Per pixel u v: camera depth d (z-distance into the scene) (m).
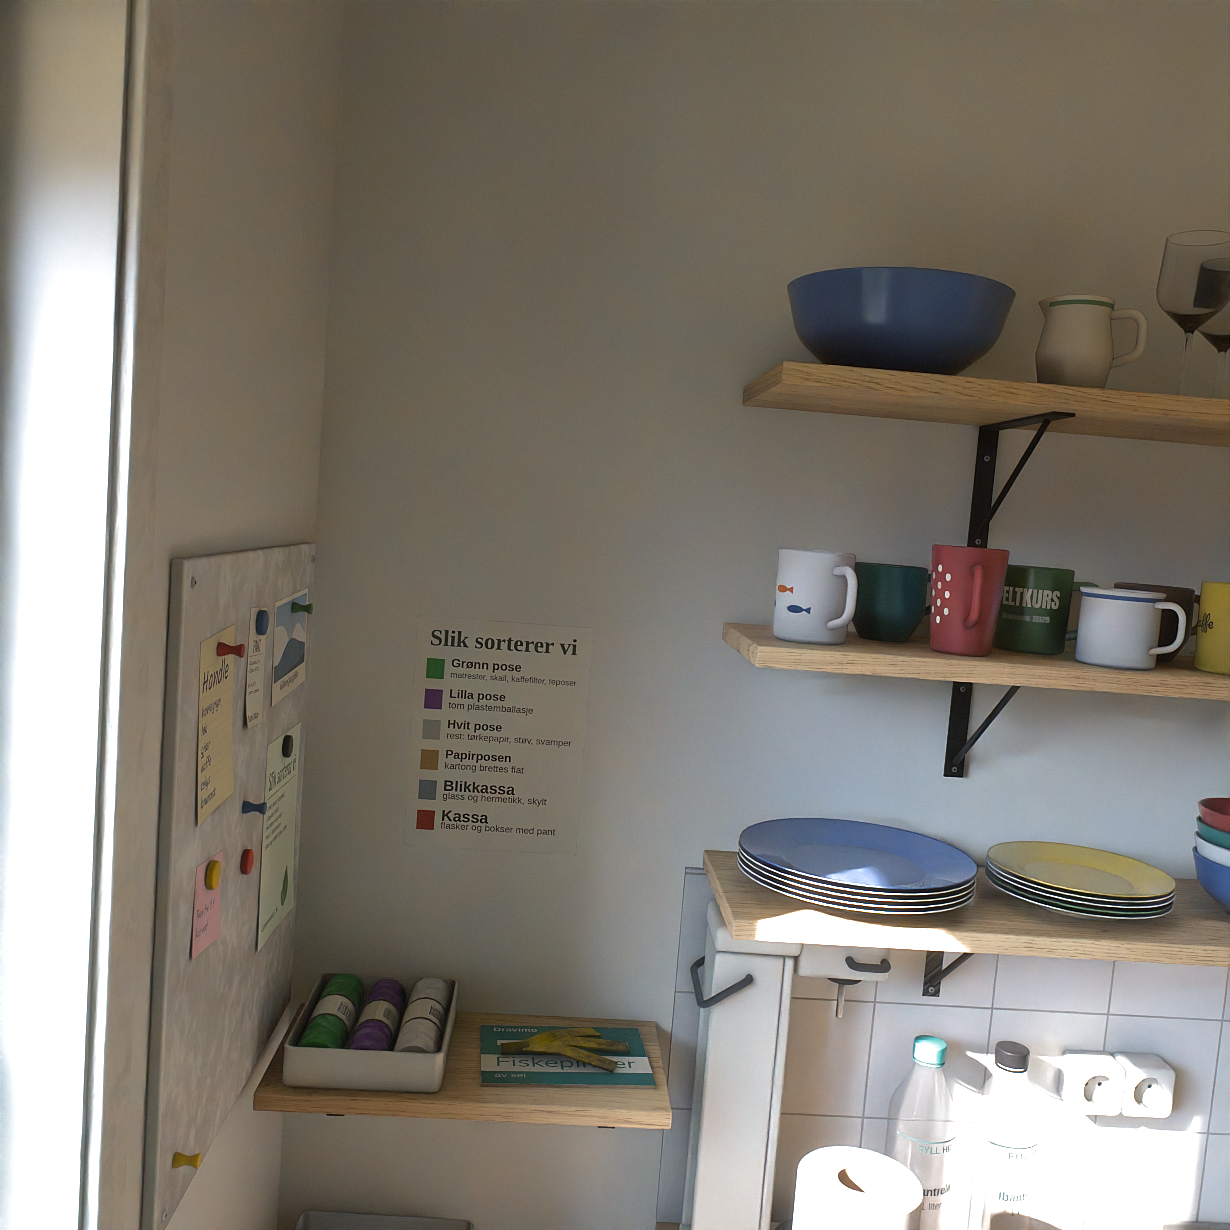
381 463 1.353
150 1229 0.895
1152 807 1.445
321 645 1.368
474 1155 1.435
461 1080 1.240
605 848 1.410
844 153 1.352
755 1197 1.314
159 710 0.852
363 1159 1.428
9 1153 0.753
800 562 1.192
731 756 1.408
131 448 0.725
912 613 1.284
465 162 1.328
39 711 0.728
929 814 1.429
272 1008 1.257
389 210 1.328
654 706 1.398
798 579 1.194
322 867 1.392
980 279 1.133
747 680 1.401
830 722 1.412
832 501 1.387
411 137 1.323
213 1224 1.119
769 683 1.403
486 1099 1.204
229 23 0.898
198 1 0.824
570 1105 1.206
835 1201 1.122
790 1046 1.434
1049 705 1.425
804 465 1.382
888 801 1.425
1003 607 1.302
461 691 1.381
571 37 1.323
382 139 1.321
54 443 0.714
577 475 1.368
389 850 1.395
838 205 1.357
